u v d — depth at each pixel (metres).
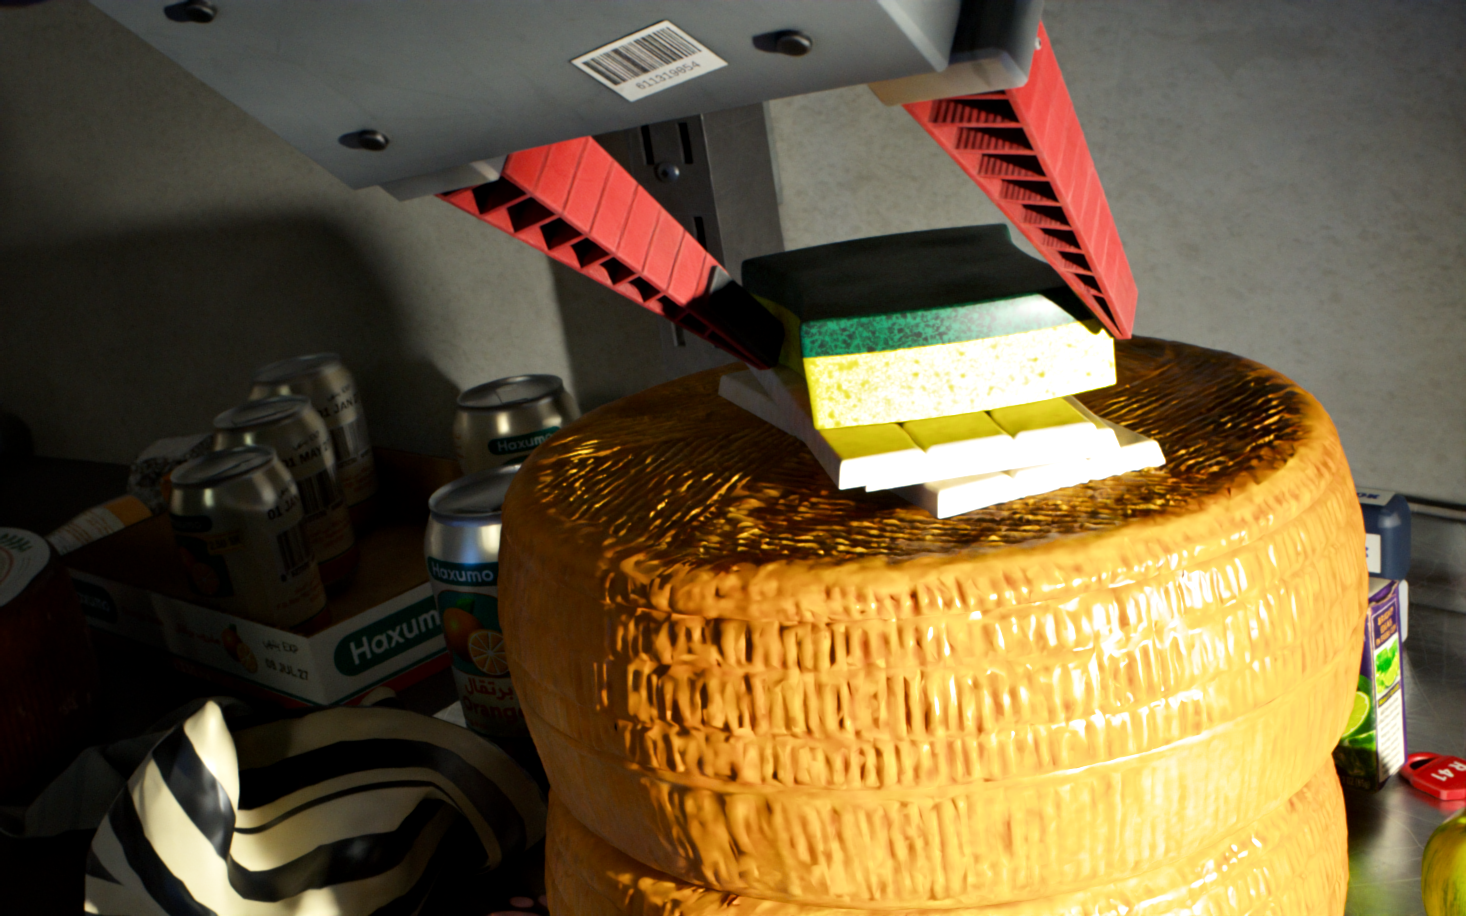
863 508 0.423
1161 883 0.441
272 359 1.203
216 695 0.940
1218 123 0.740
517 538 0.446
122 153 1.179
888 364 0.407
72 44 1.146
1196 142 0.751
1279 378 0.475
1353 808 0.620
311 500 0.992
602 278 0.418
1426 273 0.724
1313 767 0.453
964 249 0.449
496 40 0.302
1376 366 0.763
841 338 0.403
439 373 1.114
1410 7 0.659
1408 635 0.728
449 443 1.144
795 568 0.395
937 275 0.427
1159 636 0.397
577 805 0.470
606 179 0.397
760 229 0.879
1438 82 0.672
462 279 1.057
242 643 0.908
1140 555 0.391
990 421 0.409
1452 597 0.736
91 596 1.007
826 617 0.392
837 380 0.409
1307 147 0.723
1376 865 0.589
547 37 0.299
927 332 0.403
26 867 0.806
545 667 0.441
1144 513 0.401
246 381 1.233
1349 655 0.449
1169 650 0.398
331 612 1.009
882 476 0.399
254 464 0.904
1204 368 0.490
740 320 0.441
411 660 0.910
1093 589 0.390
